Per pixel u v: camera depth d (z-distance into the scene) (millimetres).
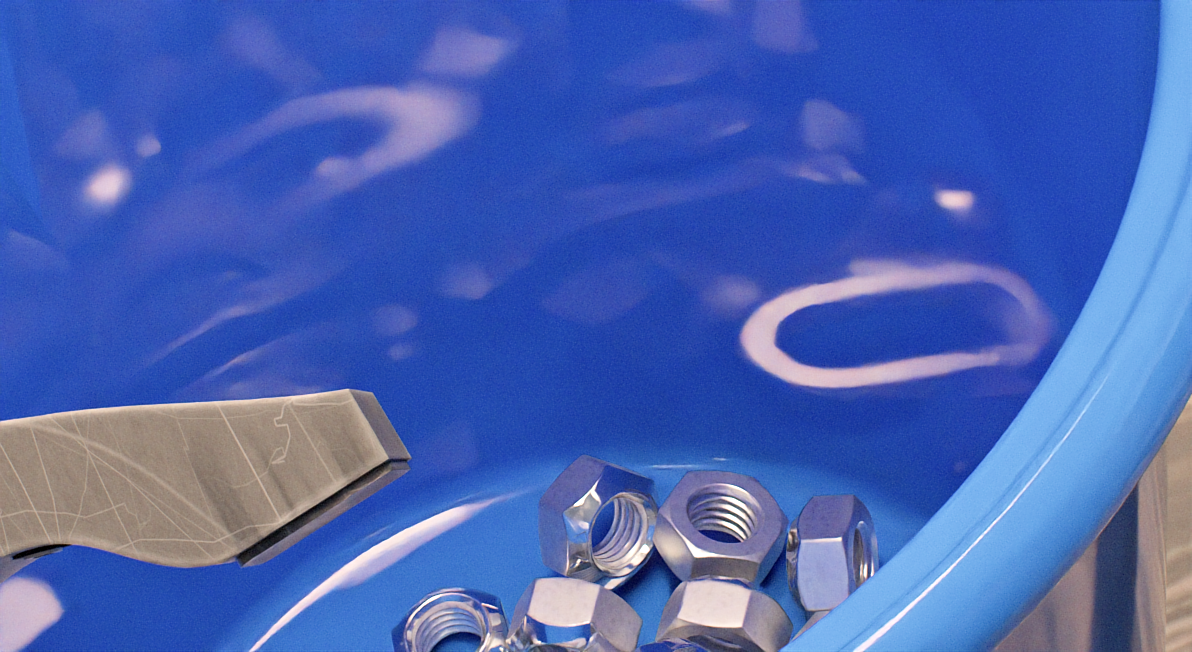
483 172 647
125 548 342
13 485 342
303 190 642
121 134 612
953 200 594
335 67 622
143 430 343
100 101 605
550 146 641
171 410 343
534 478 715
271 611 708
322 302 664
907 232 615
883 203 614
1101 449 384
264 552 345
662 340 682
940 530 384
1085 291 558
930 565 381
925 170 596
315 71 621
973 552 377
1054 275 572
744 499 685
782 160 624
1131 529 459
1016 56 541
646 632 689
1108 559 450
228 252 644
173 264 638
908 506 688
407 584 707
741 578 664
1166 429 390
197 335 652
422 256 663
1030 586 379
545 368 692
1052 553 380
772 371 679
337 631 704
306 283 659
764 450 702
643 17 609
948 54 563
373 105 631
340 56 620
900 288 631
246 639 705
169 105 614
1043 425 389
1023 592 379
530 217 657
